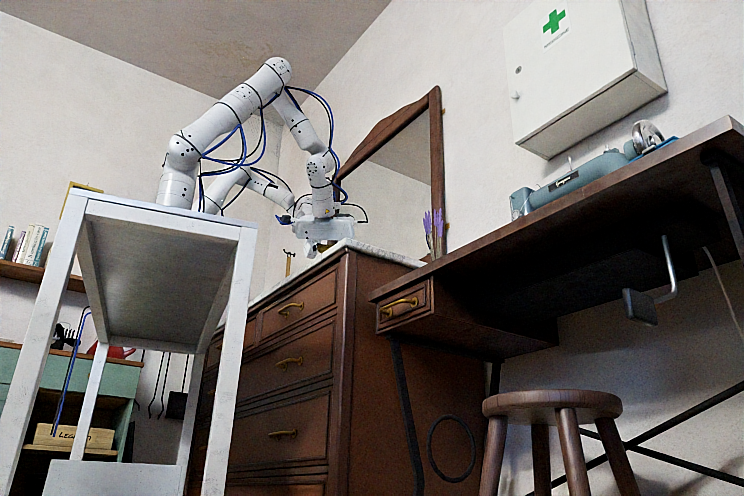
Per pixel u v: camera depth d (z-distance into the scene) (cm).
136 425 275.2
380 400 140.7
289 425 153.4
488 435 104.4
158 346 216.2
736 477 94.8
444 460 145.5
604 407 96.1
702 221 96.0
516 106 163.6
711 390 112.6
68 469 109.3
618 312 134.7
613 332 134.4
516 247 111.4
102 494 109.7
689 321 119.9
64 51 321.0
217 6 300.7
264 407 170.6
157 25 313.9
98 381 203.7
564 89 148.8
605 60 139.5
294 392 156.3
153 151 331.0
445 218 203.6
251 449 170.5
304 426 146.0
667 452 116.6
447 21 239.8
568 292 116.5
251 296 334.7
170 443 281.1
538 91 157.3
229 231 124.4
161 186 144.3
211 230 122.9
